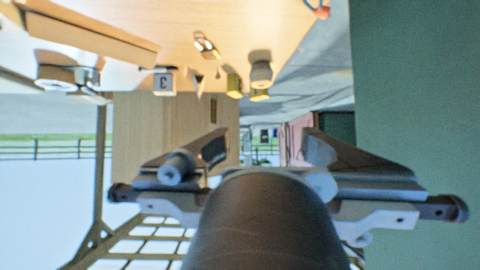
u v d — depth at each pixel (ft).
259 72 1.889
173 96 3.357
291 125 19.022
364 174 0.314
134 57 1.665
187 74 2.229
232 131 5.322
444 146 1.177
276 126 23.646
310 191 0.229
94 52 1.498
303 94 10.794
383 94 1.614
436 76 1.217
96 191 8.420
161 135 3.096
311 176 0.249
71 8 1.206
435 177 1.228
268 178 0.225
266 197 0.193
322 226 0.178
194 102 3.898
